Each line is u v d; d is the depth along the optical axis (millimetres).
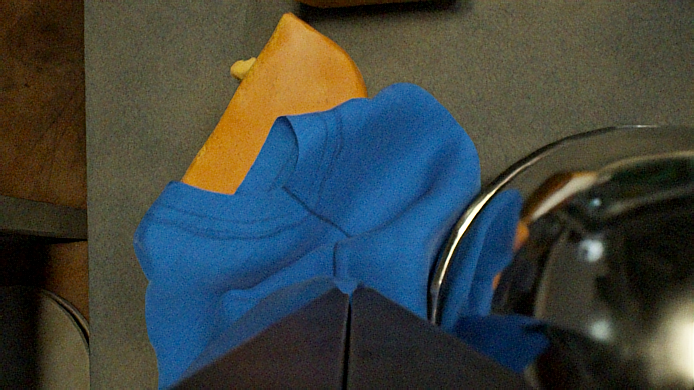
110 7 317
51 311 1016
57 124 1124
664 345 161
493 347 194
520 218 207
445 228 260
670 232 172
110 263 298
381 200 279
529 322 185
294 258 269
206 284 256
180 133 303
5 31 1164
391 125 256
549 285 184
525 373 183
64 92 1131
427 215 243
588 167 203
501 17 291
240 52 305
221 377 74
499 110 285
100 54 314
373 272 245
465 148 266
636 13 283
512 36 289
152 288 249
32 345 1001
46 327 1009
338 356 82
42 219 876
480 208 254
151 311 259
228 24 308
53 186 1108
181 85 306
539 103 283
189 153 301
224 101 302
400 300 240
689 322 160
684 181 181
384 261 242
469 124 286
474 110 286
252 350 87
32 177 1115
